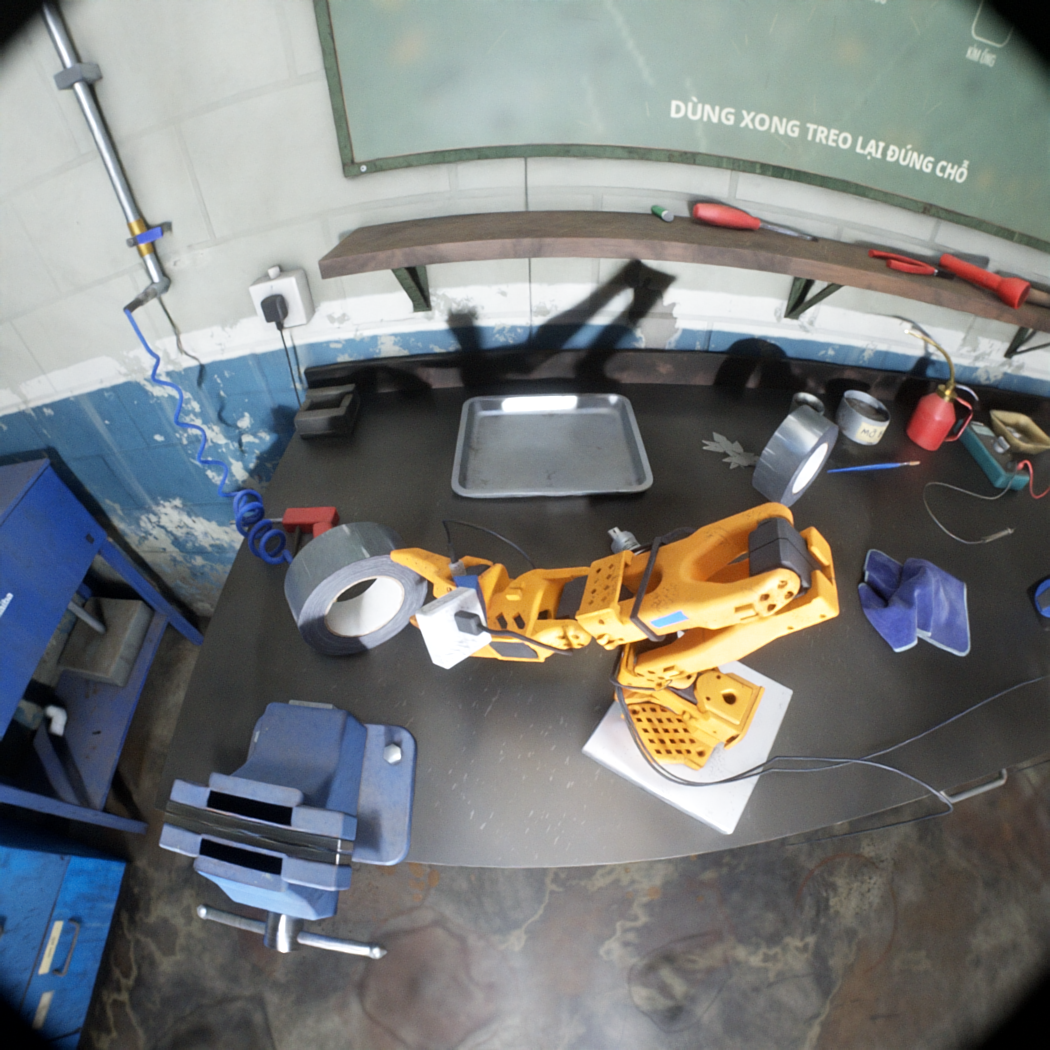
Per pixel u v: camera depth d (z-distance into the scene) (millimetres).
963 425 593
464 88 421
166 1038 600
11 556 678
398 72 400
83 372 699
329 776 298
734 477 603
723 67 381
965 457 627
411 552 366
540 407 705
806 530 227
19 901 524
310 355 734
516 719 406
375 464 648
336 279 633
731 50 363
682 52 374
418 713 411
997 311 437
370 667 444
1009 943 616
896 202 469
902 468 609
